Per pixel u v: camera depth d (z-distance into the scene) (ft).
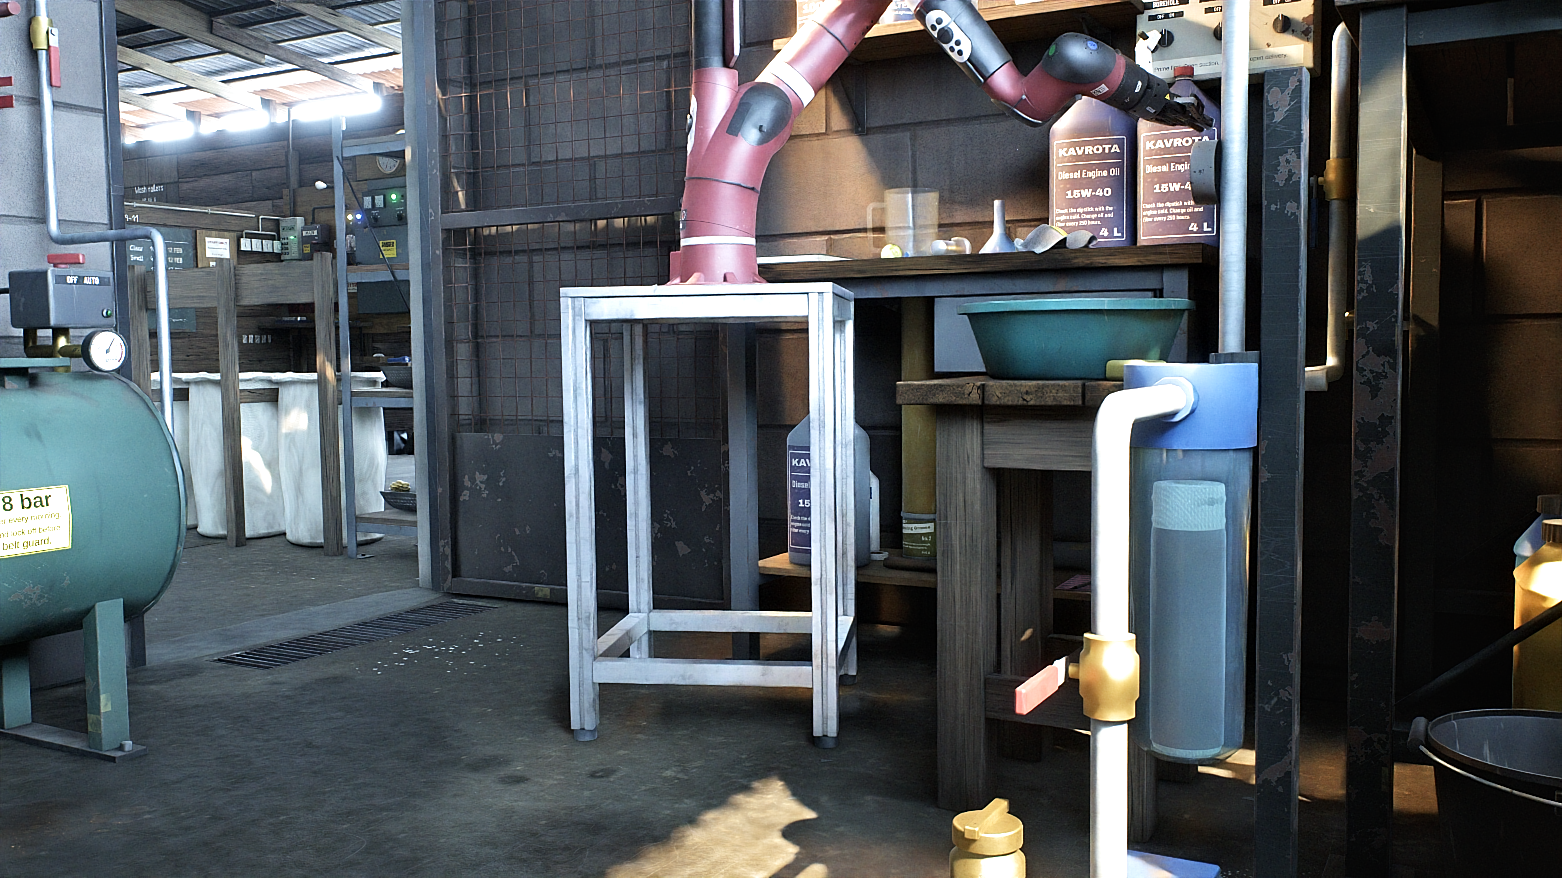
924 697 8.214
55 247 8.674
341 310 13.915
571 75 10.893
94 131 8.894
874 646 9.628
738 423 9.001
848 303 8.121
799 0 9.870
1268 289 4.486
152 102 34.712
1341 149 6.669
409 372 13.900
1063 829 5.950
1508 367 8.126
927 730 7.509
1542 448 8.074
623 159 11.272
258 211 34.479
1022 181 9.557
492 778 6.768
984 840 3.354
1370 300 5.122
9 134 8.394
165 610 11.349
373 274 13.673
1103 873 3.251
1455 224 8.218
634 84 11.156
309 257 32.706
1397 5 5.007
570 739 7.428
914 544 9.377
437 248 11.592
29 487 6.586
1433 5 5.045
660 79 11.024
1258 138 8.748
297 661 9.401
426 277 11.890
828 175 10.325
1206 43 8.544
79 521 6.803
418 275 12.068
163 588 7.448
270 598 11.842
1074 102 9.335
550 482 11.277
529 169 11.774
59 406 6.962
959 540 6.086
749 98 7.627
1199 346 8.613
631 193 11.250
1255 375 3.885
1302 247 4.432
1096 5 8.491
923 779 6.662
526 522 11.426
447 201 11.631
